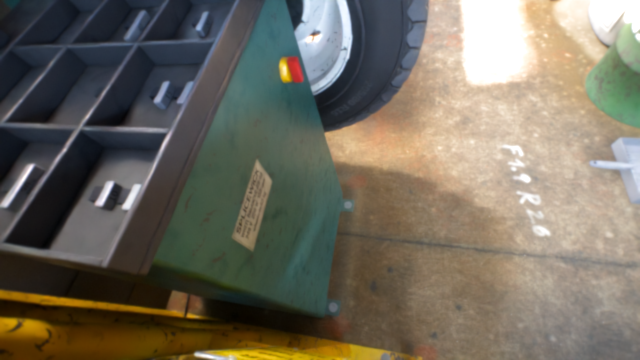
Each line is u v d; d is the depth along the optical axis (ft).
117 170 0.928
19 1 1.707
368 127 4.415
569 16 4.871
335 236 3.520
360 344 3.073
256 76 1.373
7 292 1.891
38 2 1.625
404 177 3.927
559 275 3.092
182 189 0.886
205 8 1.318
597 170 3.565
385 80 2.175
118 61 1.182
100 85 1.161
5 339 0.800
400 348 3.000
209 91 0.982
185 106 0.879
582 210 3.370
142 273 0.760
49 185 0.833
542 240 3.283
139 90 1.102
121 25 1.362
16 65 1.251
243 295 1.518
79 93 1.157
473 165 3.853
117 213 0.847
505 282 3.140
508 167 3.763
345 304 3.285
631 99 3.579
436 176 3.861
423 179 3.870
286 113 1.767
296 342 3.158
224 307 3.472
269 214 1.618
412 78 4.751
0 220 0.904
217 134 1.106
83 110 1.102
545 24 4.870
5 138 0.990
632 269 3.017
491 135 4.026
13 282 2.098
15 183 0.915
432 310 3.121
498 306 3.043
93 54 1.169
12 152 1.010
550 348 2.810
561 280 3.067
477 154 3.921
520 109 4.153
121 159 0.949
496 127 4.074
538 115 4.061
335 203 3.395
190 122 0.902
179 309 3.543
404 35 1.831
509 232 3.379
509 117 4.118
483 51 4.796
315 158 2.453
